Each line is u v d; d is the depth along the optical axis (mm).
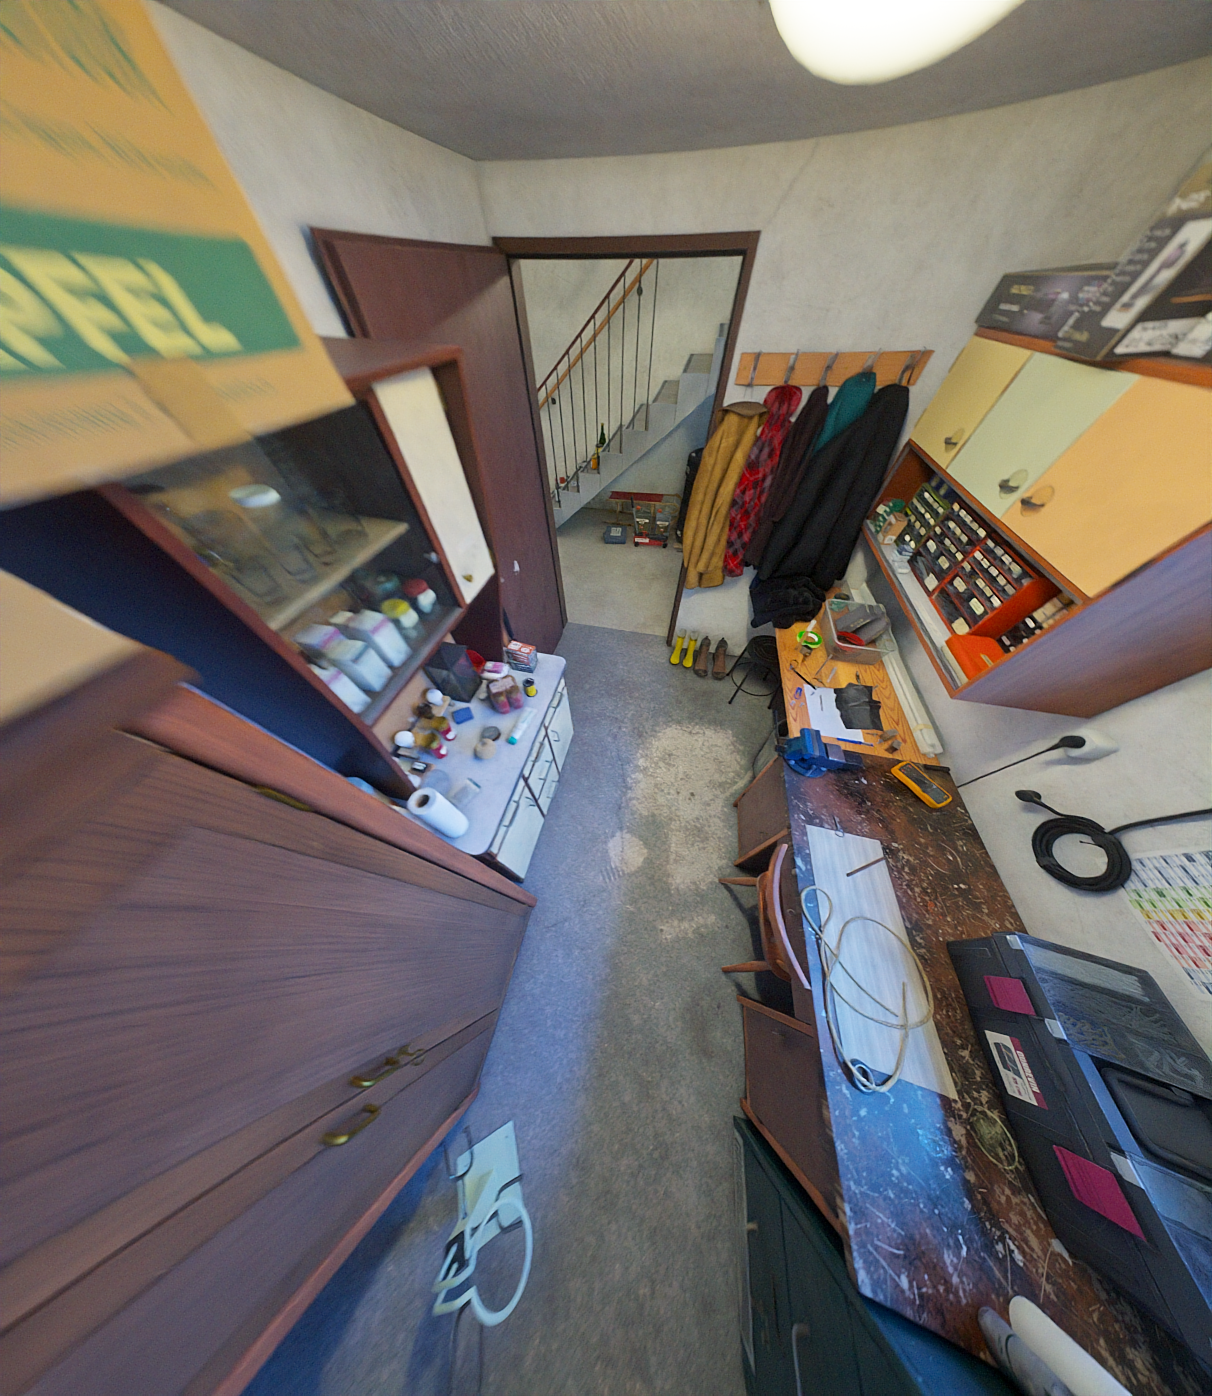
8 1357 300
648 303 3053
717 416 1594
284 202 761
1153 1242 601
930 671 1484
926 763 1349
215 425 309
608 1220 1146
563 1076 1328
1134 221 1115
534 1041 1385
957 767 1284
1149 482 684
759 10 551
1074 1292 682
